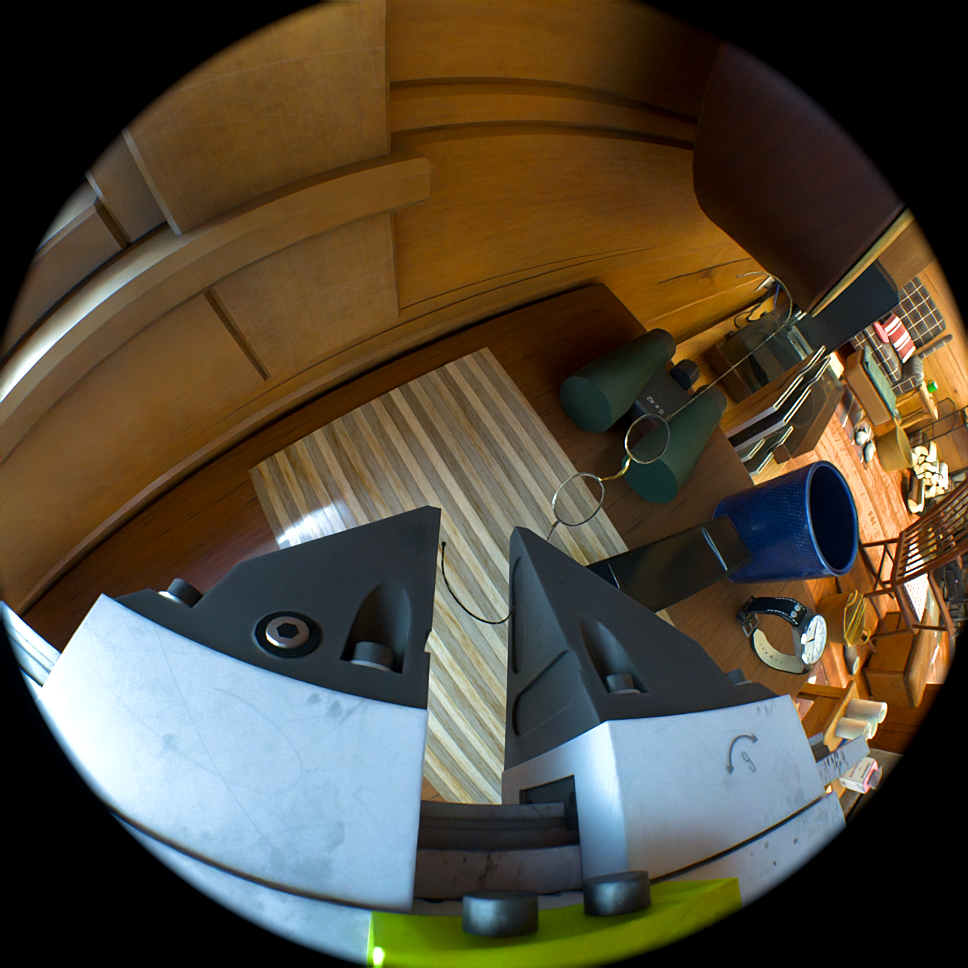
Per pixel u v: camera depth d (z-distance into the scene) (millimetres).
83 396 95
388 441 247
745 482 286
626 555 181
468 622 219
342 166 98
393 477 240
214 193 76
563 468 259
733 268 534
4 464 69
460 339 282
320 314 166
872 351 1636
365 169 98
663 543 185
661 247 332
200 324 121
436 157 131
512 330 292
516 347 287
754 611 221
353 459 239
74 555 172
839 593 1292
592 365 245
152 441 152
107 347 80
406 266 194
